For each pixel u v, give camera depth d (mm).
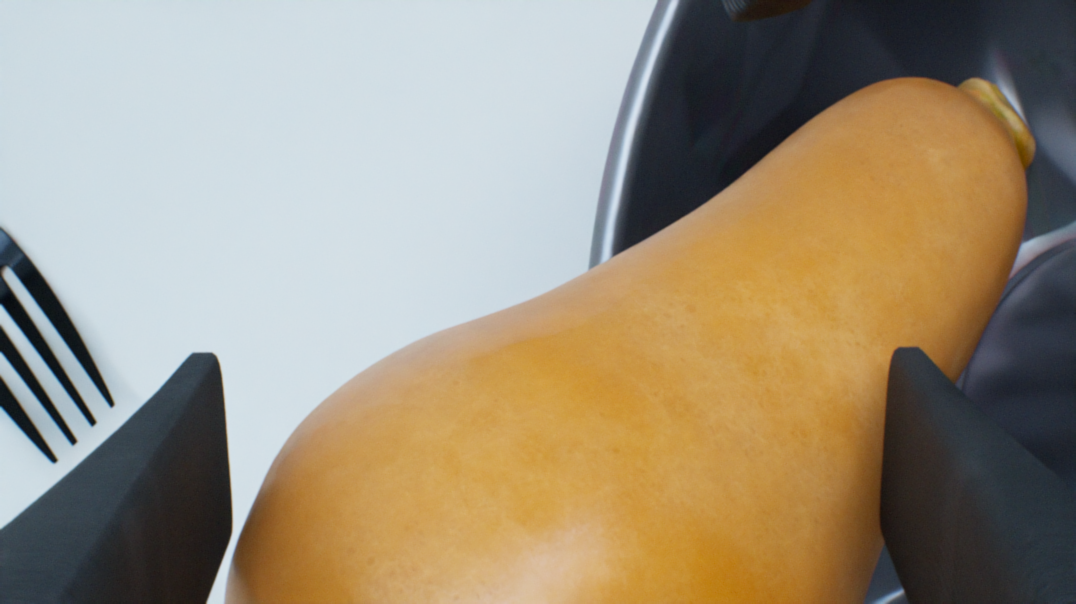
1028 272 348
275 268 357
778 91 301
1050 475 131
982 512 129
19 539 122
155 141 362
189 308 357
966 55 344
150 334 356
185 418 148
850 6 316
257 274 357
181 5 367
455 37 364
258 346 355
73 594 116
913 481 152
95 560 121
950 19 336
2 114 364
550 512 144
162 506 138
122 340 356
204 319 356
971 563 131
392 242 358
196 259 358
